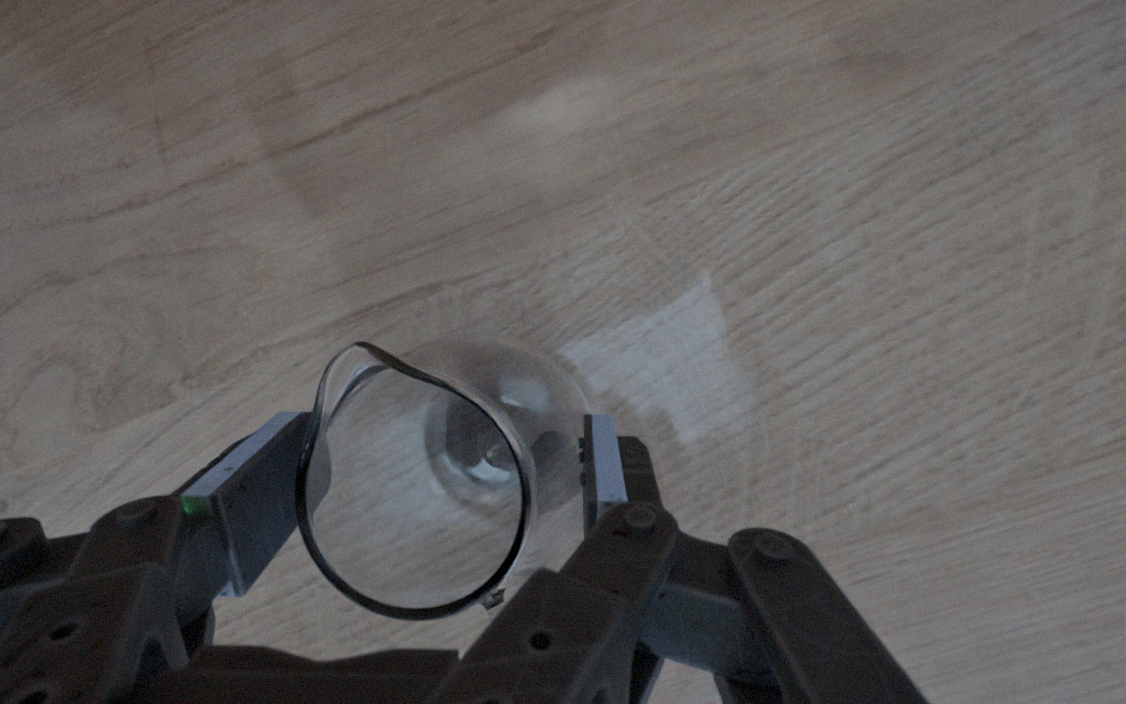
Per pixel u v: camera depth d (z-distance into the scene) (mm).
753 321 176
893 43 171
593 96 181
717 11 177
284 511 114
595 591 64
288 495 116
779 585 71
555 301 183
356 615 191
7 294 207
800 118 174
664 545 79
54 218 205
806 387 174
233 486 97
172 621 73
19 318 206
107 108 202
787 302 174
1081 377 165
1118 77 164
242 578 100
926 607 170
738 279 176
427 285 188
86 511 203
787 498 175
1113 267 164
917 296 170
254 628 195
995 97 167
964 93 168
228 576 98
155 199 200
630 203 180
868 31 172
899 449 171
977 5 168
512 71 185
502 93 185
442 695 51
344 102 191
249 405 196
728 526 177
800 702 58
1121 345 164
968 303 168
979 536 168
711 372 177
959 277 169
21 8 206
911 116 170
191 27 198
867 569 172
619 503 91
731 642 77
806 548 78
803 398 174
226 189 197
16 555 78
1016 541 167
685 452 178
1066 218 165
